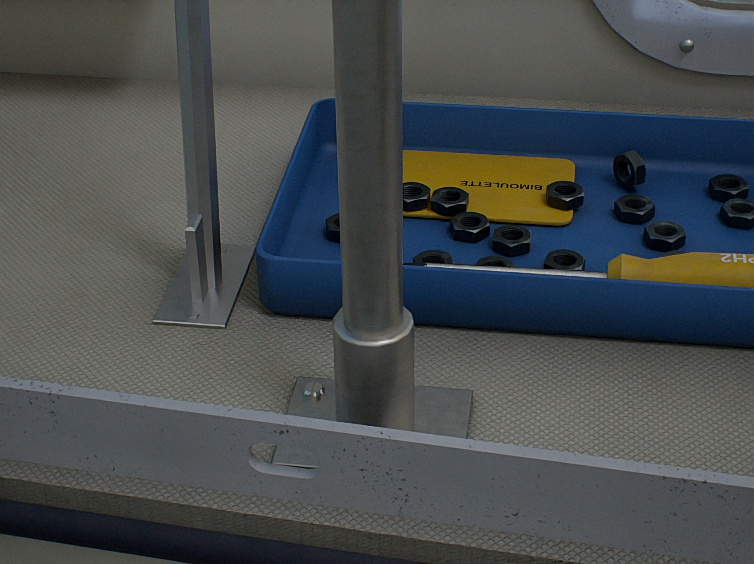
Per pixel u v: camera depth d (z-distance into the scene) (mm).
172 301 682
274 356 647
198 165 655
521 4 837
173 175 790
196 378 634
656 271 655
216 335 661
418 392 617
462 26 849
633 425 602
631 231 728
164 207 761
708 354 644
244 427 549
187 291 689
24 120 849
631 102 856
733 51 828
